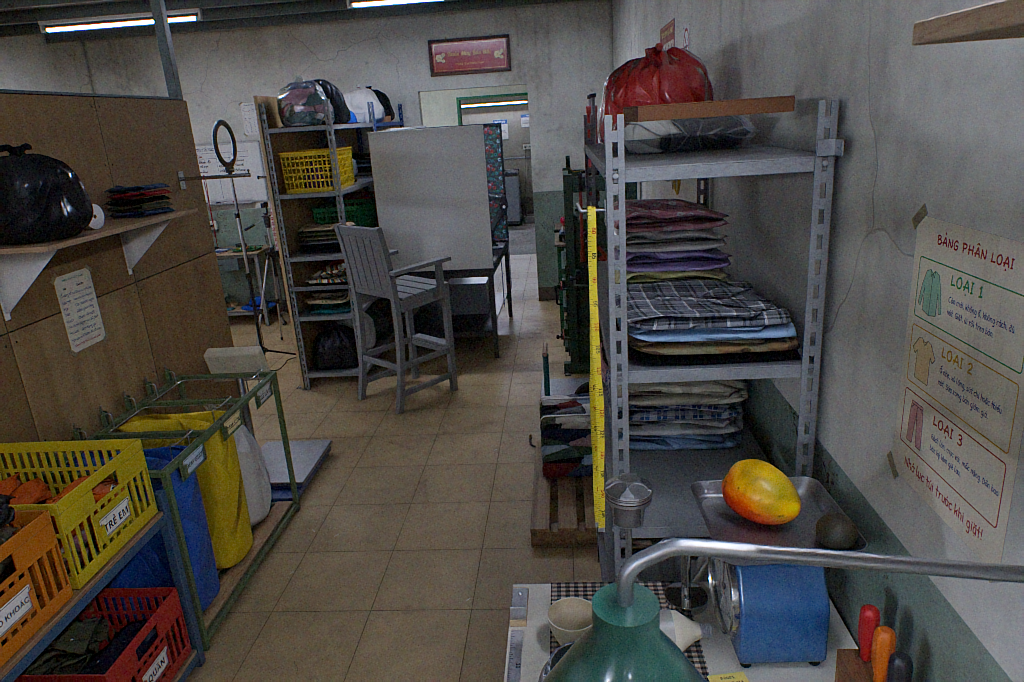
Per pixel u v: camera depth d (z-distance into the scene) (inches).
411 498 140.47
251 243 284.32
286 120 183.88
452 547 123.39
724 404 76.58
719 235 74.17
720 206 93.15
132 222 105.45
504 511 133.57
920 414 42.29
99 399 111.83
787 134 64.67
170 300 133.11
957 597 39.08
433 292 183.61
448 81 260.74
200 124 271.20
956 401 38.30
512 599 59.79
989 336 35.06
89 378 109.71
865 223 48.85
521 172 496.01
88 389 109.37
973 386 36.63
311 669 97.63
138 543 86.30
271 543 125.52
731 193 86.85
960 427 38.01
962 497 38.11
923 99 40.43
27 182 84.98
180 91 140.94
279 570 120.22
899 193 43.77
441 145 200.37
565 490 132.76
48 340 101.39
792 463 67.33
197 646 98.48
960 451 38.11
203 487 112.36
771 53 68.43
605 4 249.57
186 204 140.25
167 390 125.74
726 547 22.04
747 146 69.40
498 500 137.56
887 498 47.26
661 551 22.16
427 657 98.38
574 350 199.65
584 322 199.41
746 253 80.94
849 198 51.38
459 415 178.53
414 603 109.64
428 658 98.19
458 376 205.86
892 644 41.86
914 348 42.68
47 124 103.04
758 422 78.88
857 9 48.69
